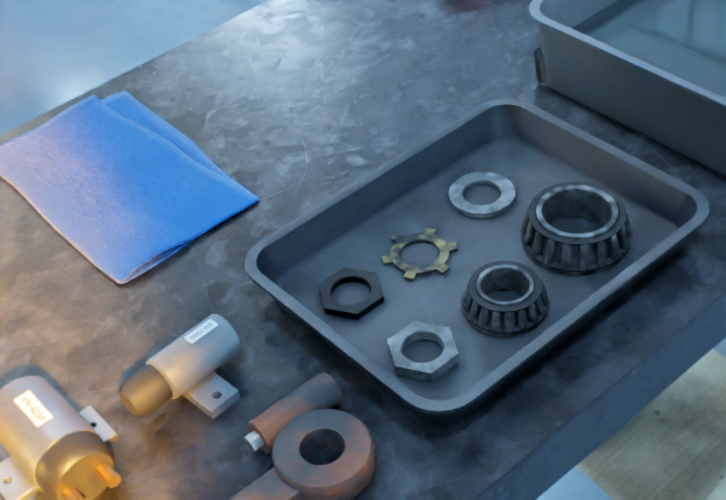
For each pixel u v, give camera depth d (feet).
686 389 6.529
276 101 4.449
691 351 3.551
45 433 3.017
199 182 4.069
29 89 10.726
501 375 3.115
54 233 3.973
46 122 4.441
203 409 3.294
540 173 3.959
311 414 3.150
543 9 4.218
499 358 3.344
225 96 4.507
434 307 3.523
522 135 4.074
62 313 3.669
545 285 3.550
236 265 3.764
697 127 3.827
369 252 3.737
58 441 2.996
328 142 4.220
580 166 3.914
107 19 11.567
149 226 3.893
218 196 4.002
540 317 3.413
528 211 3.633
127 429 3.285
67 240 3.921
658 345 3.338
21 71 10.977
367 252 3.738
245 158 4.194
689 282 3.517
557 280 3.562
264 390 3.348
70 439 2.999
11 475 3.186
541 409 3.202
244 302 3.630
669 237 3.461
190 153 4.219
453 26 4.739
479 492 3.014
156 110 4.478
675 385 6.558
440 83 4.439
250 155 4.205
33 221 4.033
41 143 4.327
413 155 3.880
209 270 3.758
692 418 6.372
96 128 4.380
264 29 4.858
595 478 6.135
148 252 3.782
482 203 3.869
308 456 3.154
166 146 4.245
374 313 3.528
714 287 3.492
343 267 3.695
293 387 3.346
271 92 4.499
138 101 4.516
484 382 3.102
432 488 3.037
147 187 4.078
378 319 3.507
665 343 3.350
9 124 10.322
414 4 4.898
